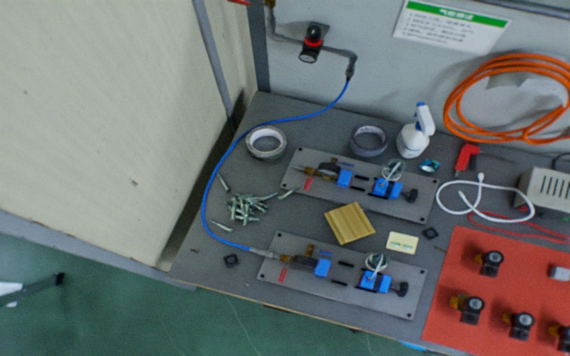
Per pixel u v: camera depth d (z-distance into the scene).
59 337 2.157
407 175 1.537
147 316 2.184
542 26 1.067
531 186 1.447
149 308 2.194
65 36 0.720
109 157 0.982
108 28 0.815
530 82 1.090
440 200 1.527
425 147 1.583
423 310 1.424
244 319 2.180
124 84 0.931
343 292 1.424
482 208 1.520
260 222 1.503
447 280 1.449
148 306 2.197
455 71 1.306
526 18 1.055
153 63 1.012
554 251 1.478
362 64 1.388
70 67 0.757
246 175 1.551
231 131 1.806
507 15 1.061
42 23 0.667
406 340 1.399
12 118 0.679
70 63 0.754
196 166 1.556
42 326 2.171
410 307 1.412
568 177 1.456
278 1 1.214
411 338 1.401
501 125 1.522
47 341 2.152
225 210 1.515
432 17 1.120
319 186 1.525
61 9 0.692
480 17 1.081
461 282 1.448
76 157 0.867
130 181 1.121
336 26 1.250
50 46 0.698
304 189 1.521
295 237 1.474
